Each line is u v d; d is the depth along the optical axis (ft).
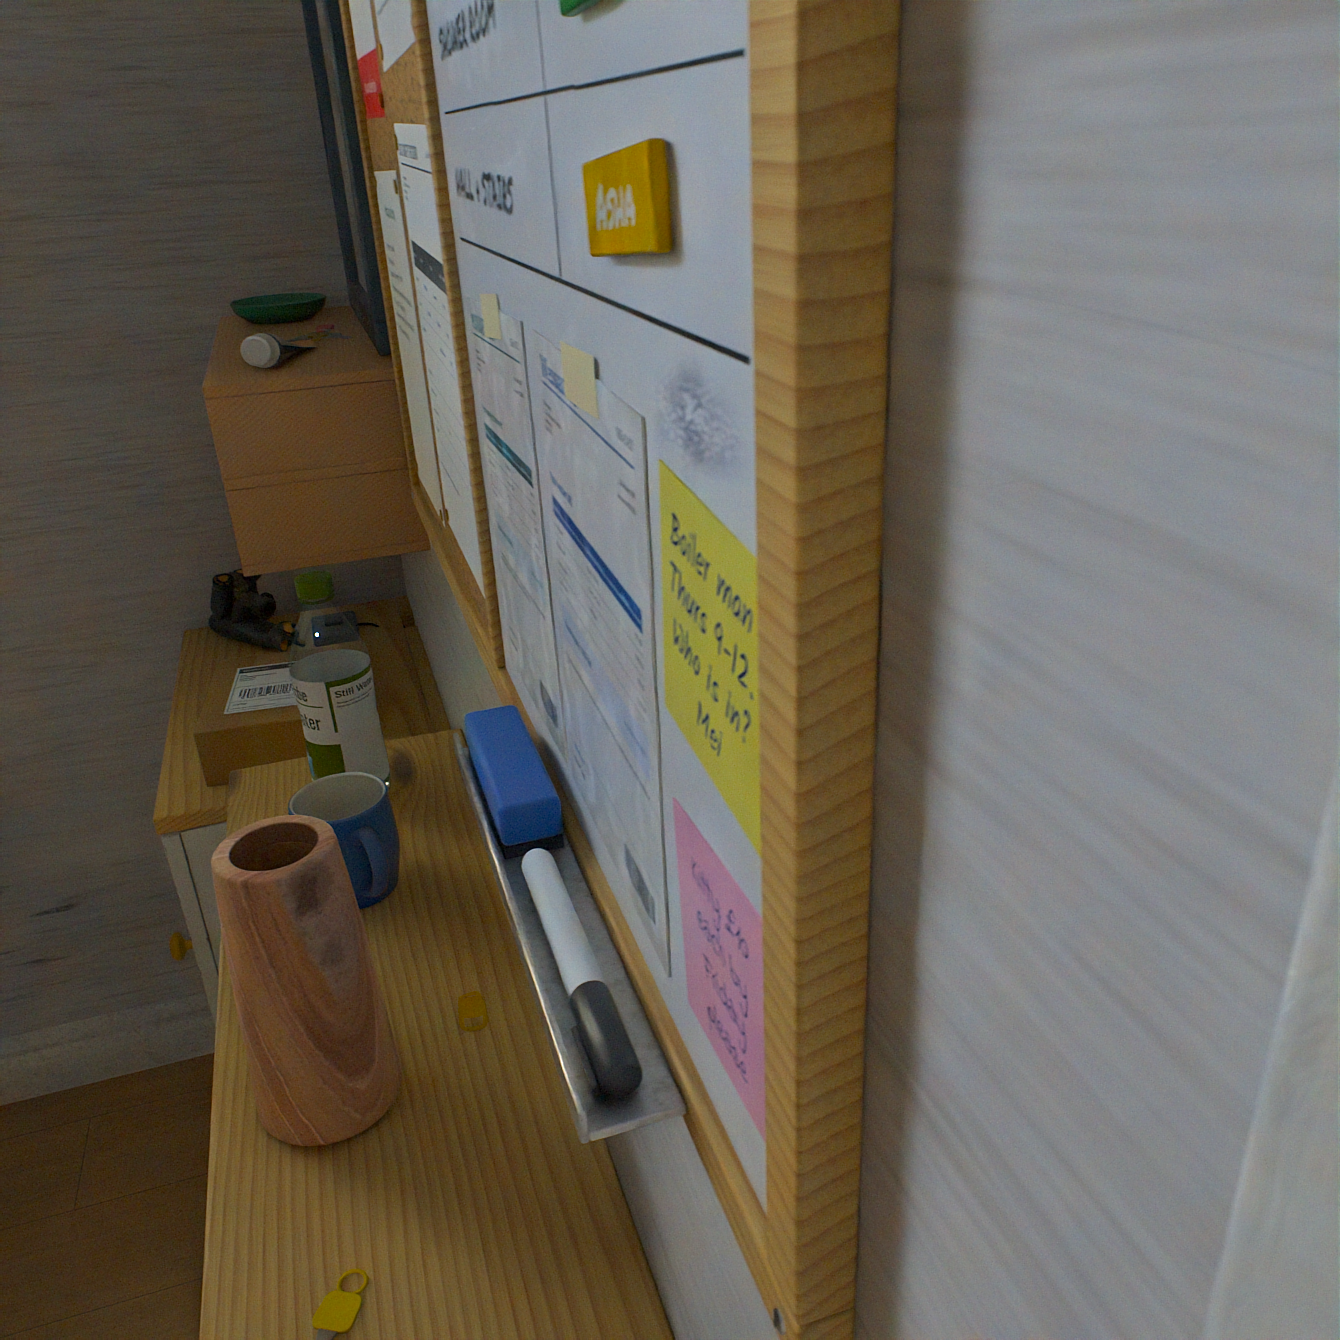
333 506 3.800
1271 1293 0.402
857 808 0.771
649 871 1.299
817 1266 0.956
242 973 2.188
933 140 0.570
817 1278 0.962
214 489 5.452
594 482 1.222
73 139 4.733
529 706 2.025
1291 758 0.419
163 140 4.832
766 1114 0.954
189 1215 5.622
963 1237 0.764
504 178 1.415
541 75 1.147
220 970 2.888
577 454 1.277
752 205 0.652
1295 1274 0.388
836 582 0.695
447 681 4.309
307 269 5.201
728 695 0.906
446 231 1.898
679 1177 1.670
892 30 0.576
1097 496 0.498
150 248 4.974
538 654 1.799
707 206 0.774
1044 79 0.483
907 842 0.740
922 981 0.755
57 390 5.079
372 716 3.494
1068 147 0.476
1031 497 0.544
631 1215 2.184
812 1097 0.871
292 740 4.176
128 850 6.035
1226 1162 0.493
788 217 0.609
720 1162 1.151
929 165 0.578
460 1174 2.279
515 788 1.700
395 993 2.776
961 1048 0.718
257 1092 2.337
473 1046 2.601
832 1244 0.951
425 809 3.539
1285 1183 0.385
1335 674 0.393
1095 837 0.543
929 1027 0.757
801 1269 0.952
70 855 5.946
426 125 1.845
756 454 0.714
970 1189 0.741
